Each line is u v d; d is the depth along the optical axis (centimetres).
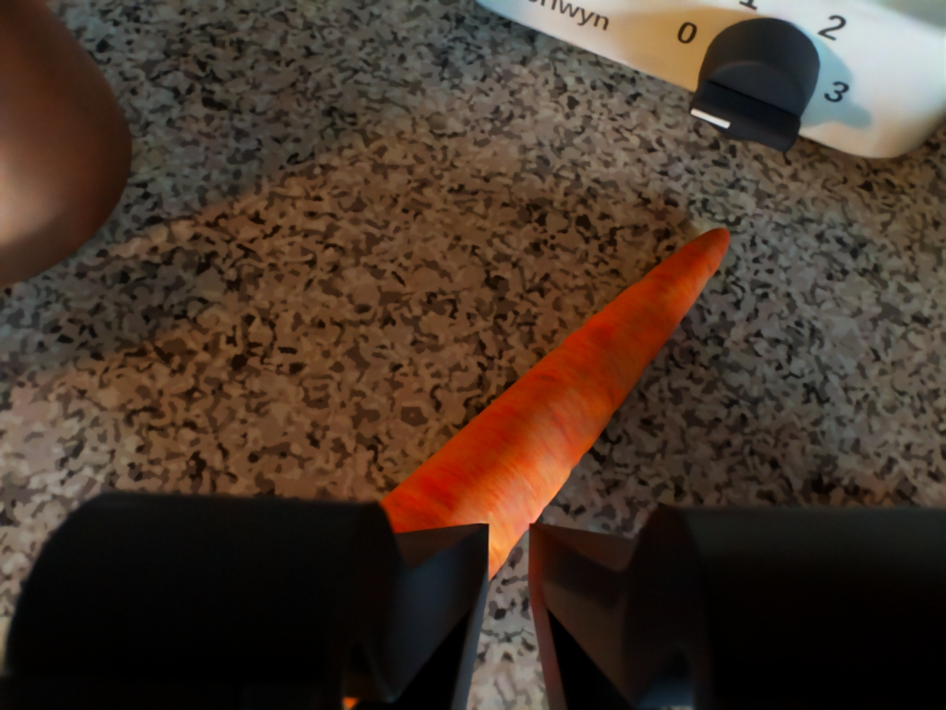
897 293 24.3
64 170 19.5
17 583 17.9
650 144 25.4
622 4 23.4
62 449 19.3
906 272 24.6
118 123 21.6
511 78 25.8
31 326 20.4
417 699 8.9
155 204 22.3
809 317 23.5
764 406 22.1
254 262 22.0
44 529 18.5
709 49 22.9
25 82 17.8
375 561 5.5
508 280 22.7
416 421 20.7
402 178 23.7
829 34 21.8
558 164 24.7
